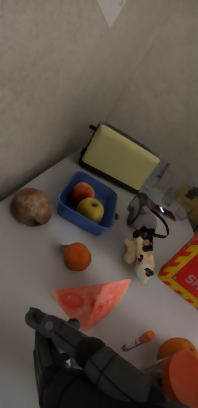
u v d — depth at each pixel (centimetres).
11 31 19.3
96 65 55.8
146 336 25.3
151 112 140.2
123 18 47.4
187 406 7.6
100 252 47.7
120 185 87.8
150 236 52.4
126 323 34.0
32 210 40.1
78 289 29.8
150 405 7.7
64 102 52.5
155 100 135.9
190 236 87.9
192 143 143.2
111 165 83.2
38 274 33.5
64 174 70.7
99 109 103.9
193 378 18.3
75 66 43.4
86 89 62.6
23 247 36.5
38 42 25.5
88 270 40.9
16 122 35.6
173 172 155.5
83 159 82.3
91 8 30.5
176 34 112.6
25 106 35.0
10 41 20.4
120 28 51.1
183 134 141.9
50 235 43.3
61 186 63.0
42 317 15.2
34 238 40.0
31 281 31.6
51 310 29.1
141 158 81.8
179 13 105.3
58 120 57.1
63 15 25.6
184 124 138.7
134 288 43.2
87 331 29.0
